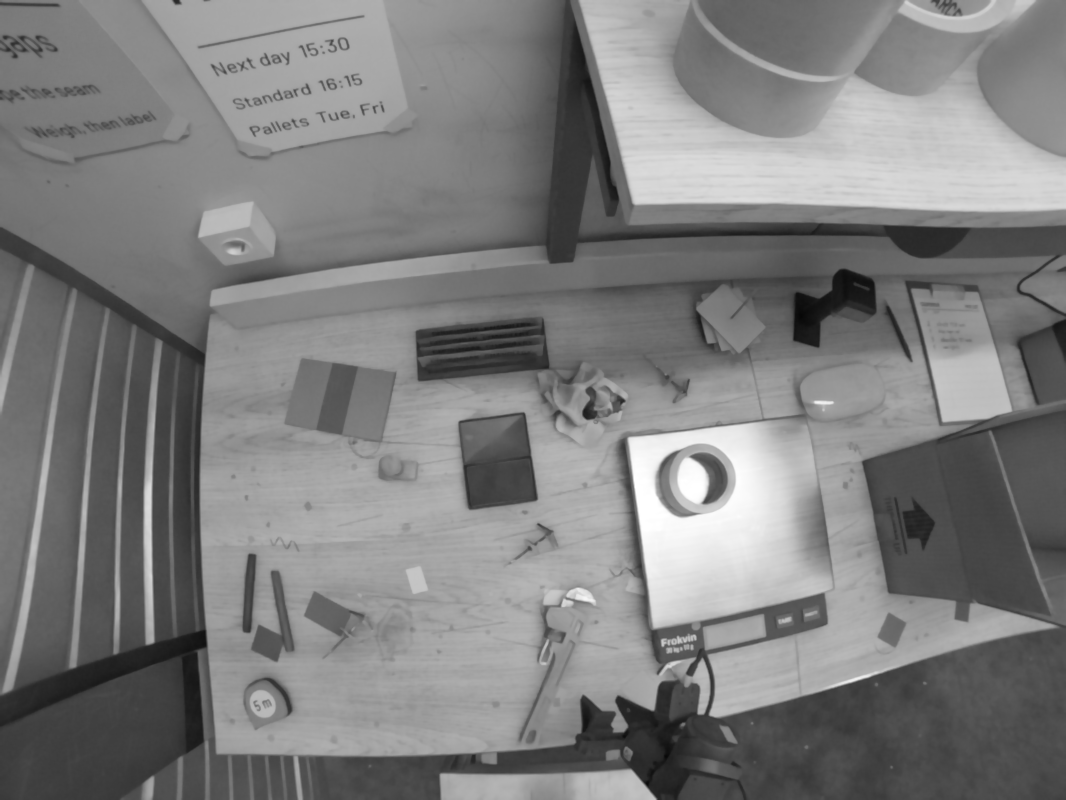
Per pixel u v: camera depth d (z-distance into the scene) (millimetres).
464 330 862
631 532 817
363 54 445
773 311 928
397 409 860
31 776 463
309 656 746
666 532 769
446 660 755
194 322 942
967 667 1561
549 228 748
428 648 759
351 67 458
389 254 835
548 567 799
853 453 859
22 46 369
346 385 864
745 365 897
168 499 968
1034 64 268
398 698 735
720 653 766
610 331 906
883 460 790
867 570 803
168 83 424
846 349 913
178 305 864
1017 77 278
